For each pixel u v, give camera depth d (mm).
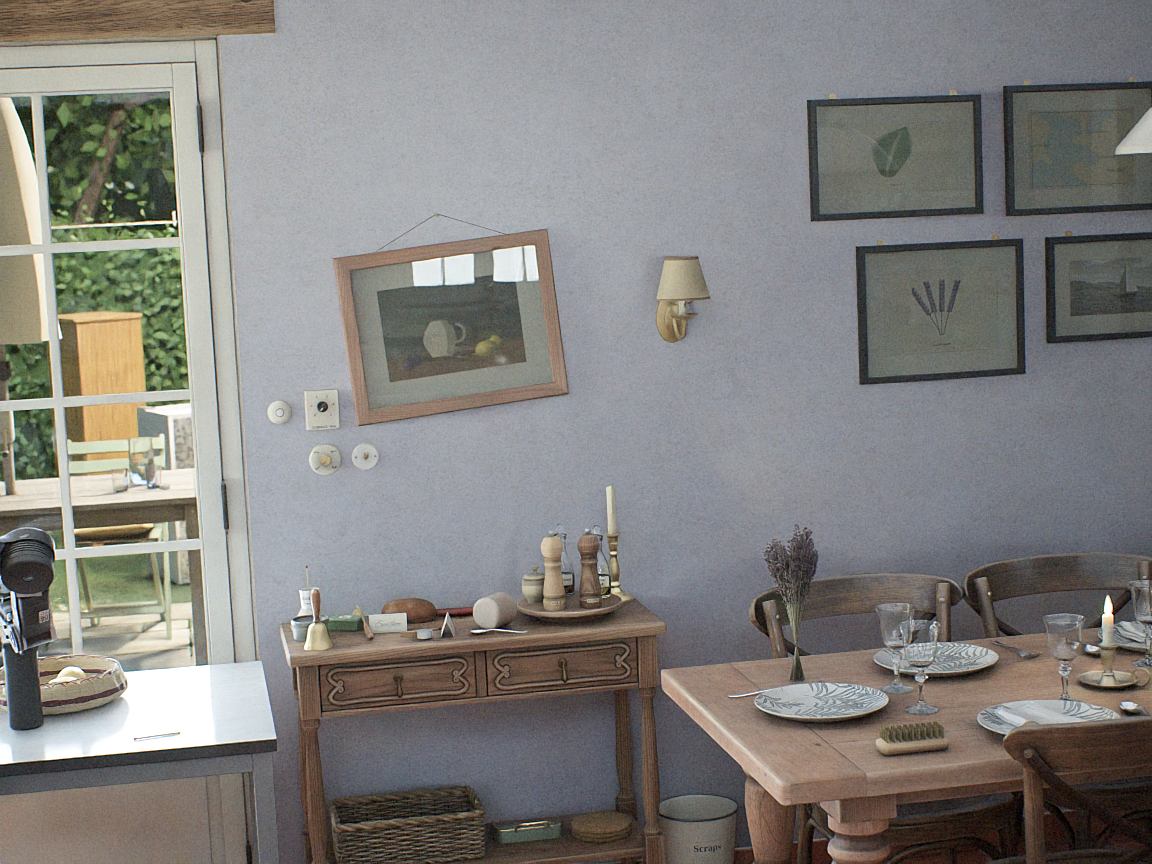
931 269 5134
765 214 5035
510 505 4984
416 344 4883
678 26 4936
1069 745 3377
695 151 4980
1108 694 3975
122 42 4712
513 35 4855
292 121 4770
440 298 4883
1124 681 4060
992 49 5109
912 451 5186
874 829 3654
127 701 4454
